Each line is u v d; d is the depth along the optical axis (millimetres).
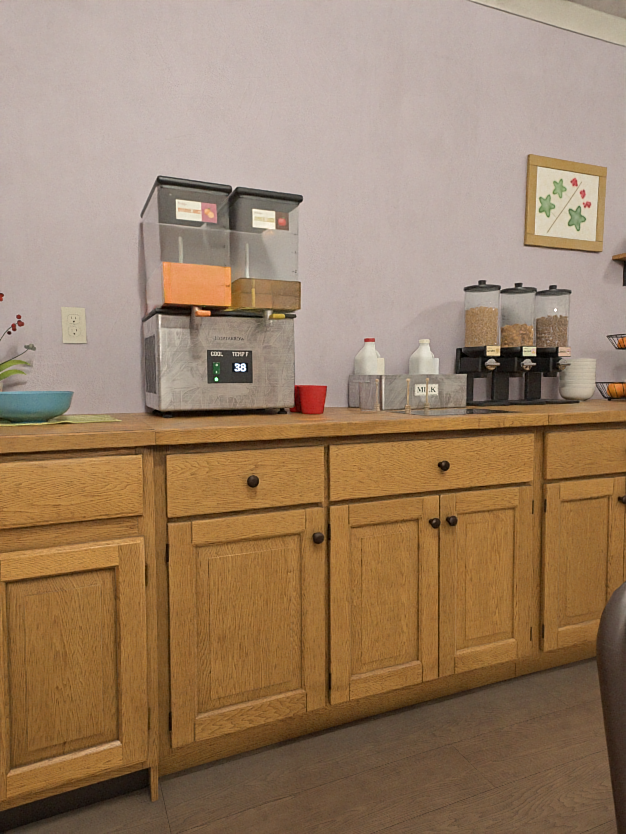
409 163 2287
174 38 1903
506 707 1794
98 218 1846
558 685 1922
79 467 1254
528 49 2478
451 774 1499
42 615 1247
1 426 1407
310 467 1502
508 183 2489
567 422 1819
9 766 1249
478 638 1777
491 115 2427
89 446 1255
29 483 1217
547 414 1784
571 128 2605
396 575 1637
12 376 1779
